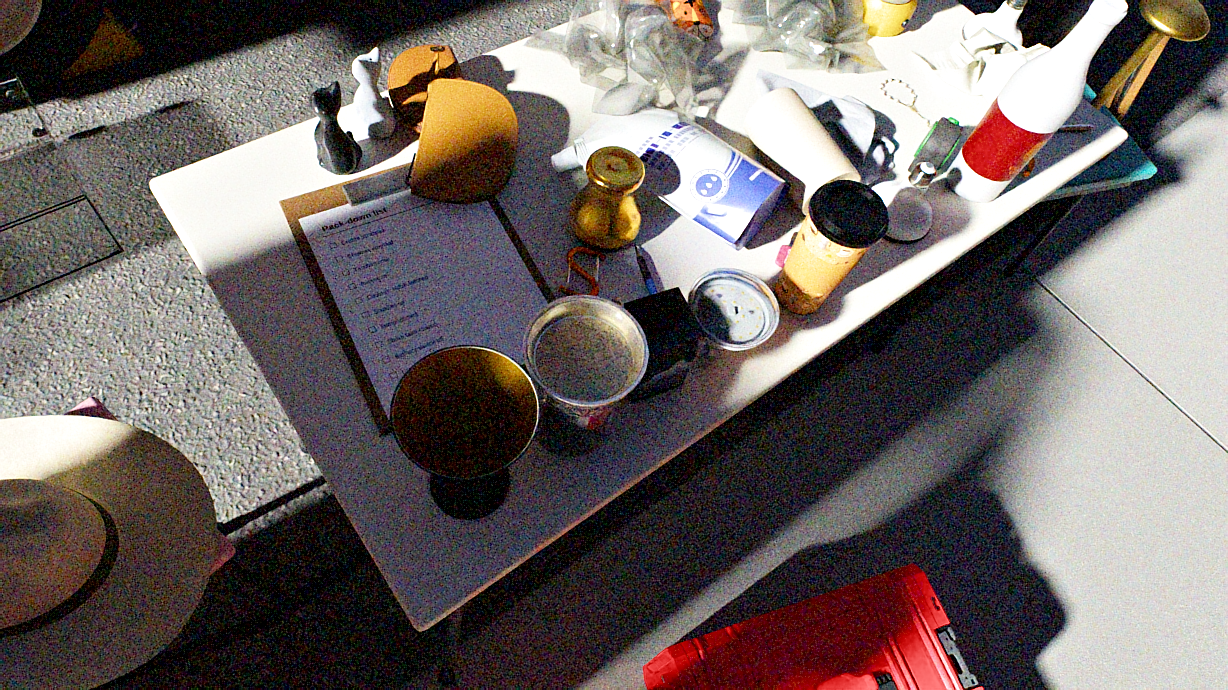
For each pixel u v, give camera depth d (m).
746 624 1.212
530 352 0.674
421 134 0.920
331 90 0.845
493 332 0.834
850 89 1.122
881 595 1.255
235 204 0.880
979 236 1.010
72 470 0.963
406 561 0.707
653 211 0.957
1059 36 1.898
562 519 0.746
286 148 0.931
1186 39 1.315
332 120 0.862
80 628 0.878
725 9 1.178
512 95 1.026
